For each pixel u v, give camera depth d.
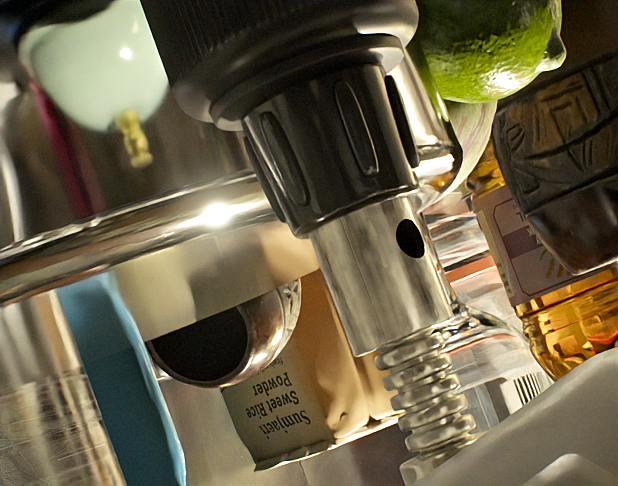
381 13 0.109
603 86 0.459
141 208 0.225
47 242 0.221
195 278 0.296
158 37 0.114
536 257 0.673
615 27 0.465
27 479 0.515
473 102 0.367
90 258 0.227
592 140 0.460
